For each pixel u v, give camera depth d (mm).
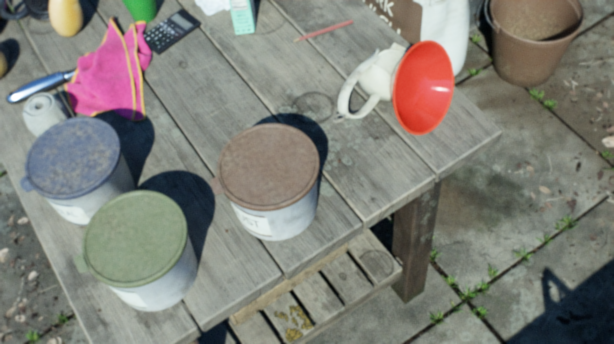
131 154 1180
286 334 1544
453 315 1794
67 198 997
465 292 1827
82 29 1367
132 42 1316
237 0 1251
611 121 2107
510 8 2194
